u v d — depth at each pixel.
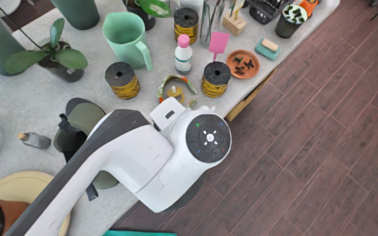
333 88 1.586
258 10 0.747
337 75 1.625
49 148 0.617
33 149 0.614
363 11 1.856
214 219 1.255
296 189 1.332
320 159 1.403
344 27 1.785
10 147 0.613
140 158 0.283
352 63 1.669
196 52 0.751
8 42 0.605
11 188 0.553
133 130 0.289
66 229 0.532
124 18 0.630
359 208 1.314
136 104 0.676
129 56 0.633
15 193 0.549
